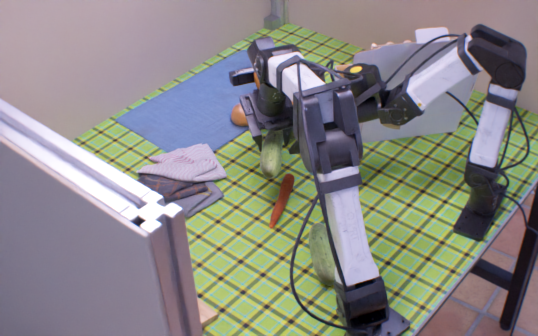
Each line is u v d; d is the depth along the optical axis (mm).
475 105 1891
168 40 1961
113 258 642
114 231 610
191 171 1621
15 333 1087
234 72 1523
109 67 1828
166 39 1954
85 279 723
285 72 1264
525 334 2255
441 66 1357
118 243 617
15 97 1624
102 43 1776
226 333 1316
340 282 1210
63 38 1671
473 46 1282
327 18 2184
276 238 1514
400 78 1599
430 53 1548
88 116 1837
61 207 666
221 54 2149
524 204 2770
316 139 1155
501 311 2340
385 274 1420
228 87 1992
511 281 2146
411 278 1408
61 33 1660
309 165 1183
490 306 2362
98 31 1750
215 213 1583
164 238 597
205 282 1420
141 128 1849
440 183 1638
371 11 2057
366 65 1454
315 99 1154
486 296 2398
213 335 1313
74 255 708
